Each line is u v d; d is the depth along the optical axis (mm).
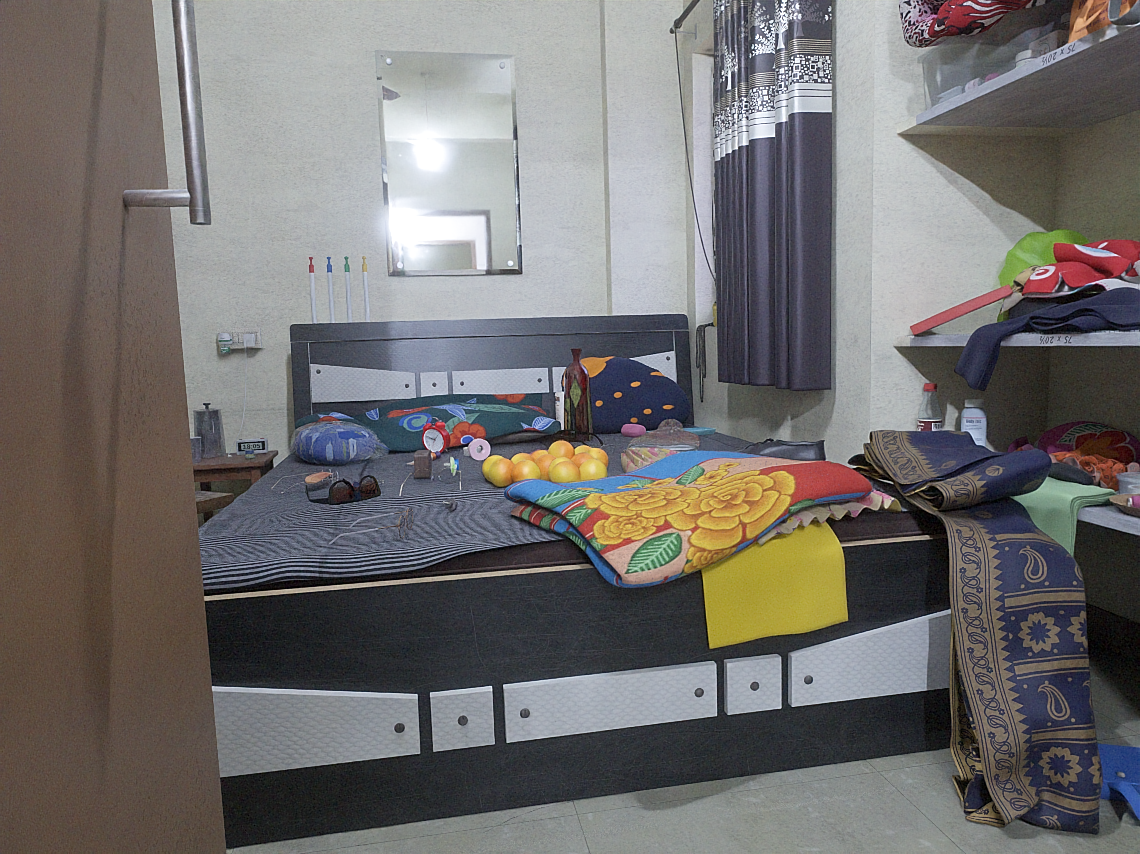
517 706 1407
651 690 1451
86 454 385
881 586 1536
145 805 434
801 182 2197
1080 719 1320
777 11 2242
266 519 1723
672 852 1310
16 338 328
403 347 3224
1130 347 1973
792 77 2172
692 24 3330
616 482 1683
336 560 1382
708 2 3141
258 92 3245
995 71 2106
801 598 1487
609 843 1339
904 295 2127
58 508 355
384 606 1362
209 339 3311
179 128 3205
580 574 1421
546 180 3497
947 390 2181
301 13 3243
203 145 449
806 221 2210
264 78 3244
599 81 3494
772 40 2408
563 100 3474
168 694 475
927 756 1579
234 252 3293
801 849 1307
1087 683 1353
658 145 3479
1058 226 2175
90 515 386
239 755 1326
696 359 3459
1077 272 1727
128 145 455
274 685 1342
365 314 3386
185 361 3303
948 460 1613
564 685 1419
